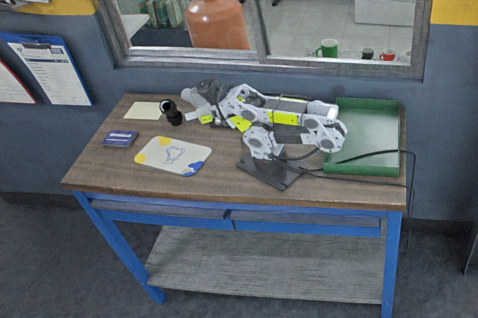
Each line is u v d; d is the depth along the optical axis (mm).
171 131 1453
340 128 1166
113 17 1477
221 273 1776
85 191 1275
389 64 1541
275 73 1570
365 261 1840
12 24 1440
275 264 1817
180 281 1737
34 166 2015
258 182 1286
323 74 1576
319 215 1313
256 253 1856
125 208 1308
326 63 1550
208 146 1397
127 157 1350
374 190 1273
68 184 1257
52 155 1946
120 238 1532
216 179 1291
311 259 1840
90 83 1618
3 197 2218
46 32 1454
